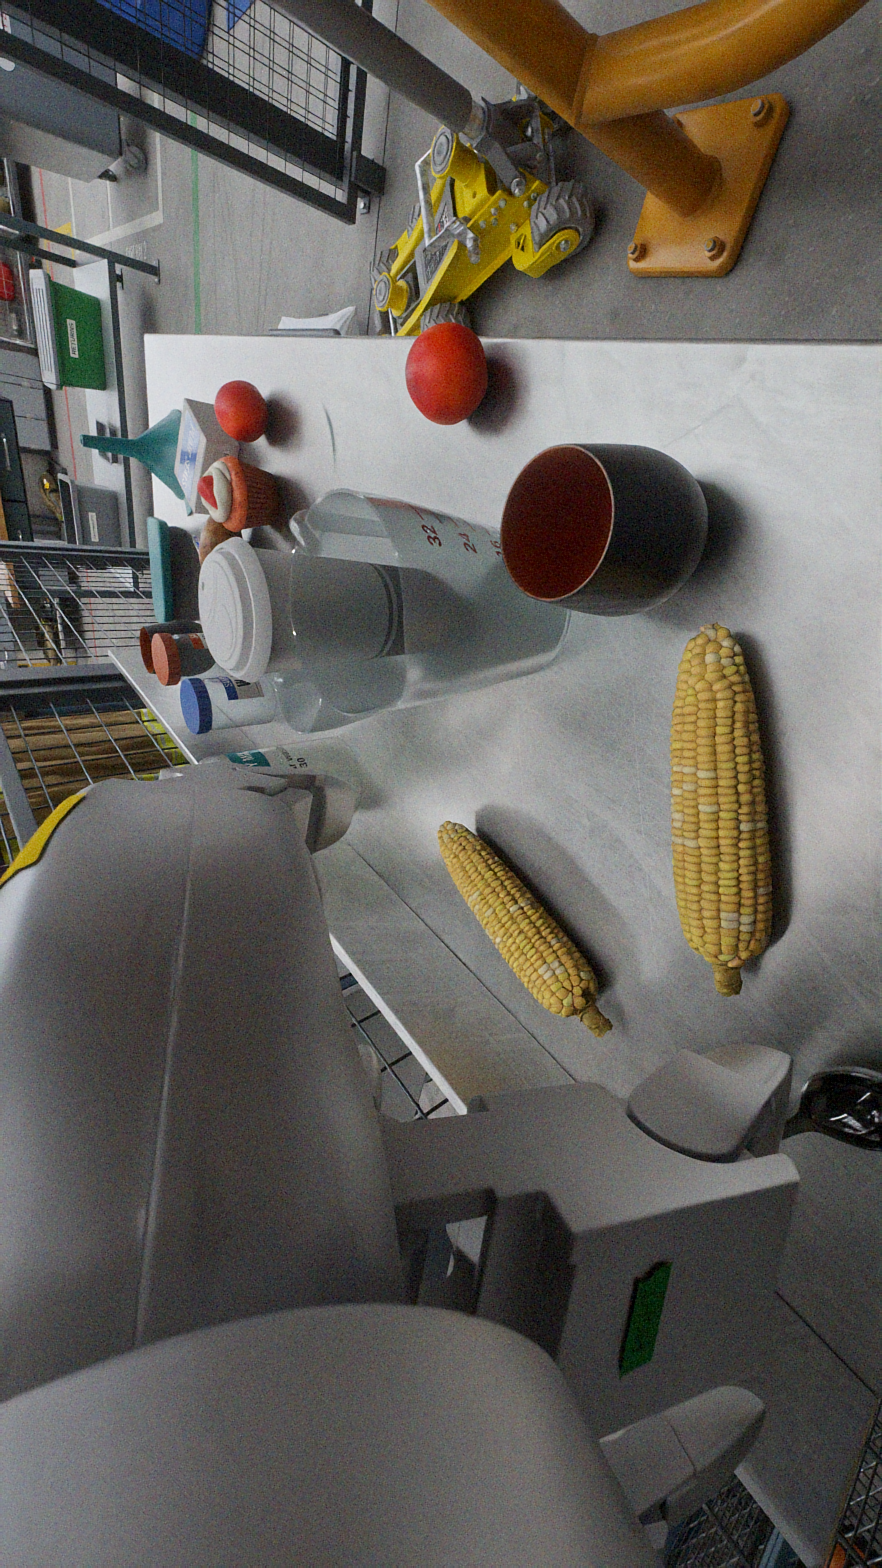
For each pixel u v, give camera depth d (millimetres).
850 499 255
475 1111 78
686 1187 65
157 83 1339
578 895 419
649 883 371
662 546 261
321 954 60
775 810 304
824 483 261
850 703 269
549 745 413
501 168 1138
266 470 650
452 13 697
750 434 280
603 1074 434
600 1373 60
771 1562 853
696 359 291
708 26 674
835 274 941
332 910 570
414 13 1467
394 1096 1966
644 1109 78
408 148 1566
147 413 3481
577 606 280
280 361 585
